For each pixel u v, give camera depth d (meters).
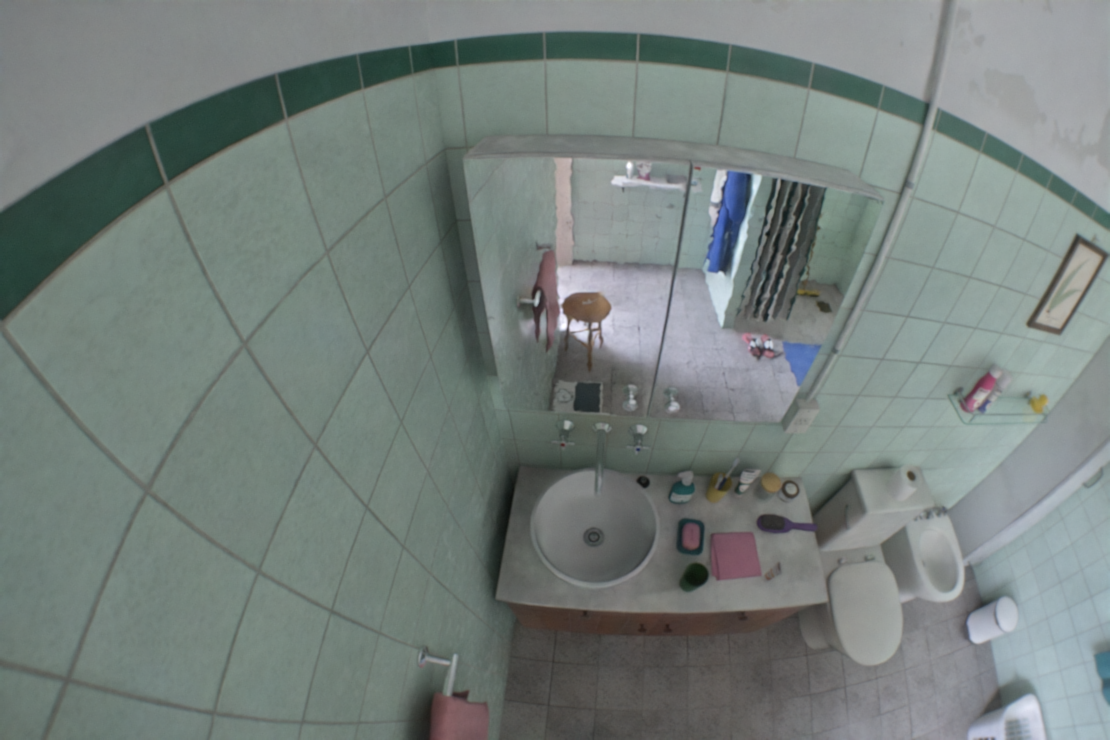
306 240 0.345
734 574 1.091
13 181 0.059
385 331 0.531
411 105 0.507
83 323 0.121
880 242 0.690
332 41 0.309
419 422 0.662
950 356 0.872
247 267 0.270
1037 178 0.467
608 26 0.502
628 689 1.398
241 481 0.270
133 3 0.086
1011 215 0.553
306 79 0.285
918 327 0.824
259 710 0.222
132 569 0.142
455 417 0.846
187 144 0.178
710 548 1.171
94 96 0.092
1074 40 0.229
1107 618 0.514
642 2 0.468
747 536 1.178
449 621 0.792
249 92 0.222
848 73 0.479
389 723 0.463
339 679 0.367
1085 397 0.775
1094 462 0.725
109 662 0.097
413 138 0.535
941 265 0.692
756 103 0.554
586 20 0.497
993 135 0.454
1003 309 0.728
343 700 0.363
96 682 0.082
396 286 0.552
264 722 0.222
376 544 0.507
